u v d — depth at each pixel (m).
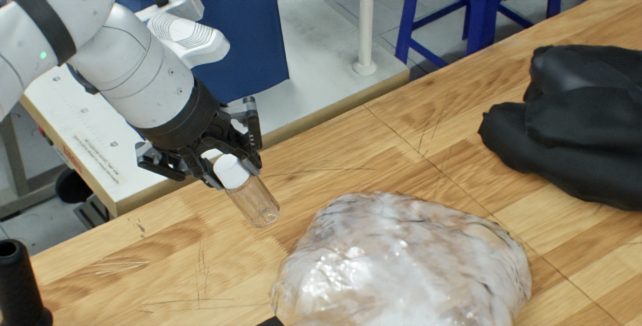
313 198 1.638
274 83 1.829
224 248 1.564
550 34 1.937
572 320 1.467
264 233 1.585
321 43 1.921
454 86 1.832
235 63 1.754
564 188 1.630
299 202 1.632
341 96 1.814
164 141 1.034
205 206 1.626
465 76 1.851
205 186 1.658
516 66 1.871
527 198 1.637
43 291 1.507
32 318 1.426
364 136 1.740
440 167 1.687
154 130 1.017
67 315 1.476
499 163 1.693
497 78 1.847
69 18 0.856
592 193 1.594
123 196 1.643
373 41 1.925
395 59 1.887
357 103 1.837
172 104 0.998
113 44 0.930
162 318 1.472
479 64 1.875
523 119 1.650
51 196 2.732
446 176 1.675
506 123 1.659
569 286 1.511
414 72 3.092
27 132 2.909
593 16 1.976
